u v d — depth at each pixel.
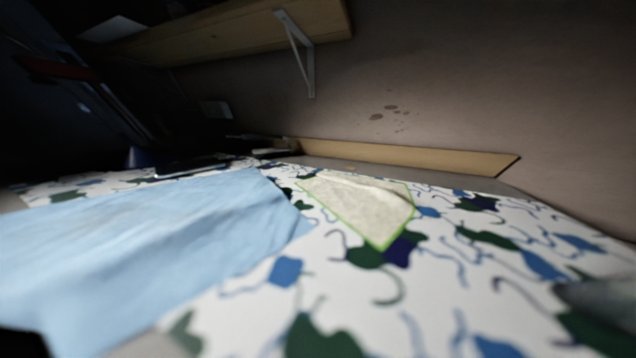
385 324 0.102
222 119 0.636
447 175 0.391
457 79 0.300
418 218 0.213
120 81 0.716
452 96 0.320
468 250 0.162
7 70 0.862
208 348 0.089
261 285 0.123
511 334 0.098
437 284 0.127
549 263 0.150
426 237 0.179
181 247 0.150
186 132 0.815
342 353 0.089
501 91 0.289
